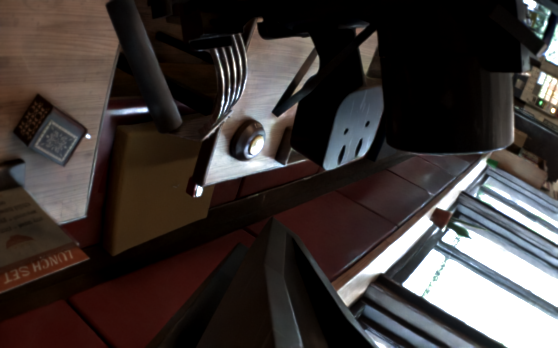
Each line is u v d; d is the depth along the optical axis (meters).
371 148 2.492
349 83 0.237
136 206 1.043
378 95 0.249
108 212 1.008
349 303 1.365
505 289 2.026
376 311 1.453
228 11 0.229
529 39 0.153
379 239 1.755
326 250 1.540
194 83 1.326
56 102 0.481
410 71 0.182
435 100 0.179
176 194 1.155
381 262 1.473
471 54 0.172
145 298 1.028
